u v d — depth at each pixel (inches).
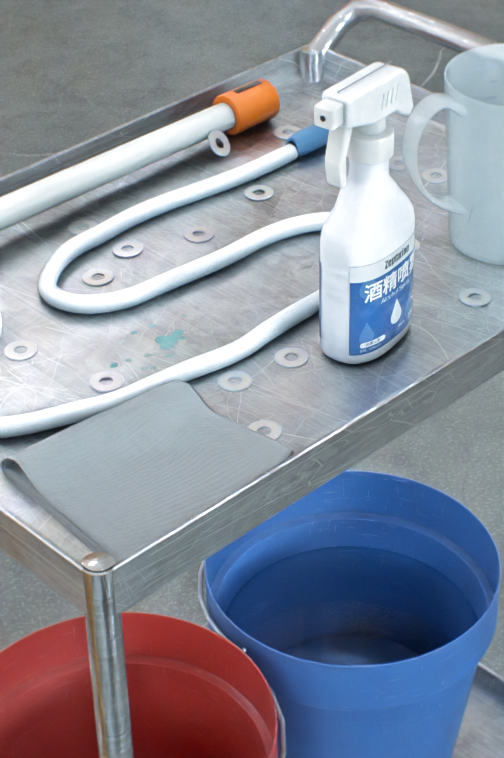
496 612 67.10
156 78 136.46
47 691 66.28
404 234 50.76
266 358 52.42
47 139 128.67
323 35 66.87
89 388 51.35
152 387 50.55
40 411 49.49
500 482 95.69
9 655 64.55
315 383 51.35
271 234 57.32
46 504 46.96
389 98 48.54
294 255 57.10
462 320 53.86
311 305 53.82
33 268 56.75
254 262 56.80
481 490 95.17
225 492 47.09
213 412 49.77
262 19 144.94
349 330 51.17
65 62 139.06
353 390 51.03
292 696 64.83
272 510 46.90
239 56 139.36
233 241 57.87
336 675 63.58
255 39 141.85
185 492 47.08
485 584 69.87
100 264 56.87
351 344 51.44
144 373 51.91
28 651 65.19
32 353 52.76
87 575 43.12
